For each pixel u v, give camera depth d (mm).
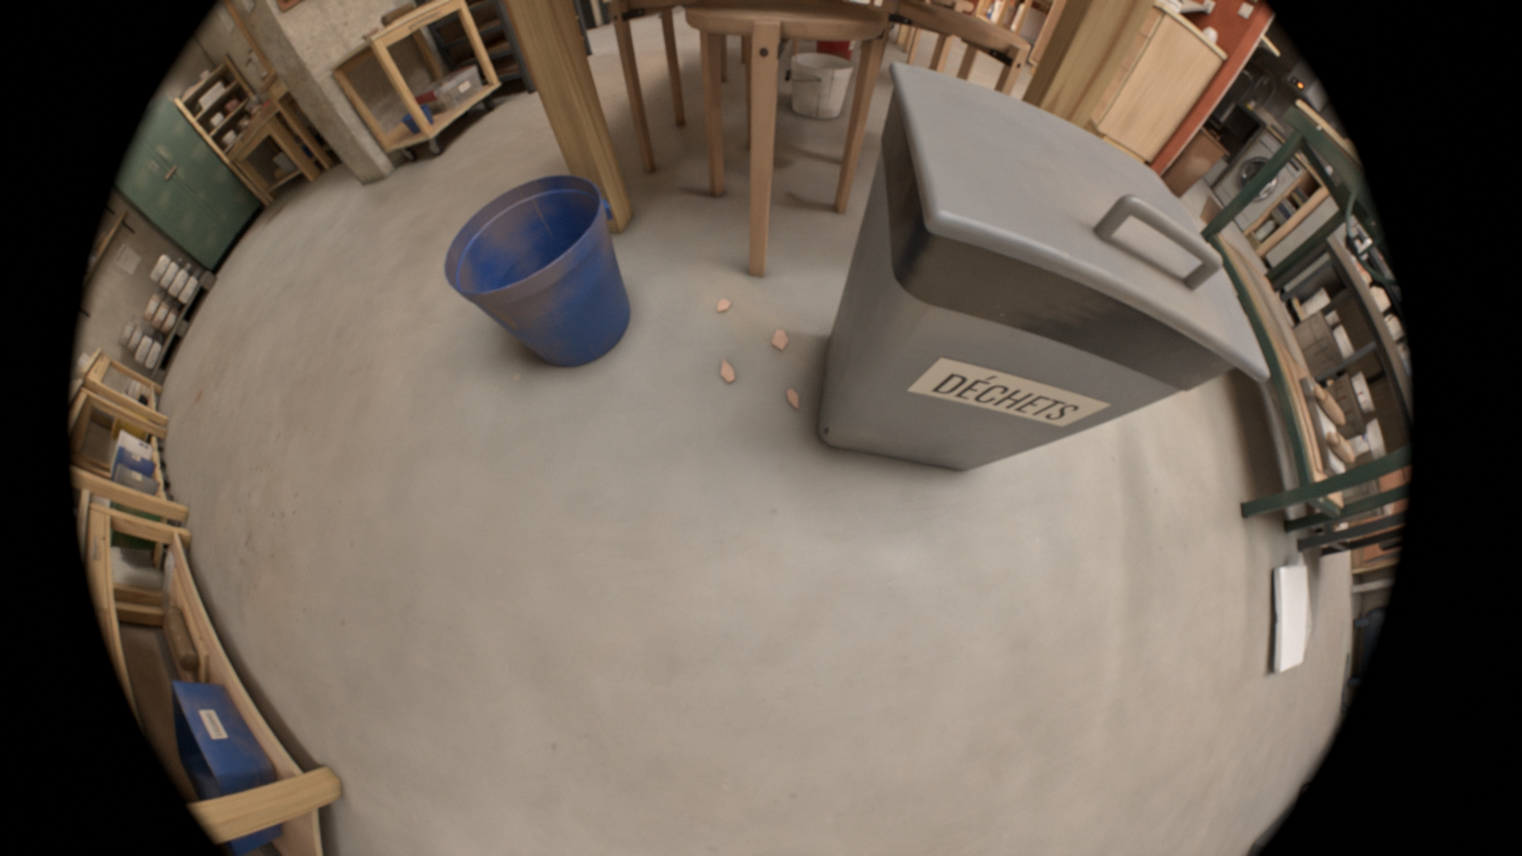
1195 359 152
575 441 583
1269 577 374
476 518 533
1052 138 189
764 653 460
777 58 325
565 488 553
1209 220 1039
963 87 215
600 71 1312
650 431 587
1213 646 359
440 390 630
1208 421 566
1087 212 149
